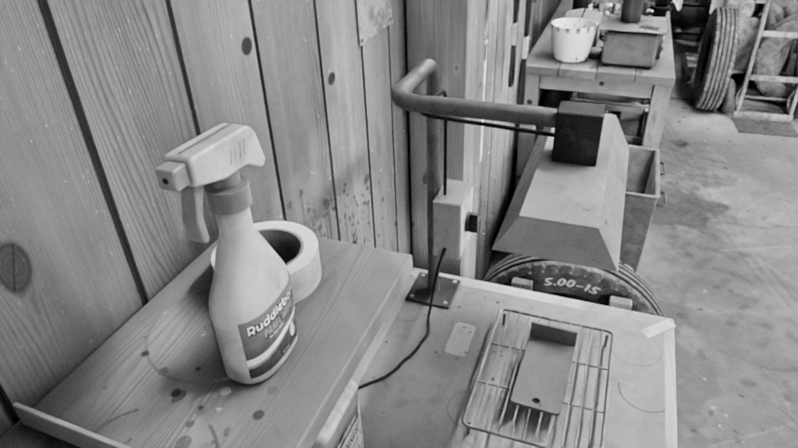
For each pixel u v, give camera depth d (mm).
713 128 4006
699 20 6454
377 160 1175
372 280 627
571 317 1203
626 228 2314
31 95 452
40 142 466
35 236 475
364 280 627
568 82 2598
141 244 591
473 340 1157
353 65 997
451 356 1122
